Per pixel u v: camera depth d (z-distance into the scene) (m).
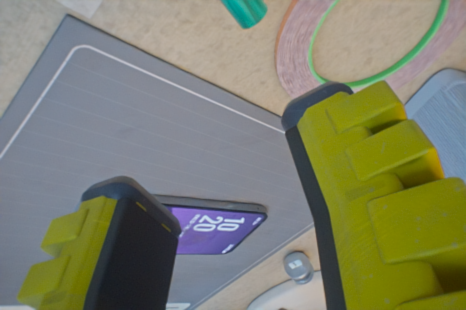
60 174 0.249
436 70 0.280
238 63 0.224
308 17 0.208
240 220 0.344
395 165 0.057
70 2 0.173
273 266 0.488
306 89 0.250
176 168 0.277
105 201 0.087
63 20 0.176
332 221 0.058
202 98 0.233
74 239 0.083
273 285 0.544
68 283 0.075
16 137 0.218
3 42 0.179
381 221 0.052
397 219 0.051
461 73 0.282
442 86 0.275
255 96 0.249
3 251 0.296
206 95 0.232
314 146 0.068
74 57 0.190
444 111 0.272
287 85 0.242
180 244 0.347
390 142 0.059
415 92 0.293
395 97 0.065
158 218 0.094
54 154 0.235
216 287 0.479
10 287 0.339
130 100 0.219
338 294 0.051
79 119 0.220
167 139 0.252
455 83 0.271
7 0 0.166
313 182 0.064
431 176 0.059
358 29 0.230
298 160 0.069
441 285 0.052
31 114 0.209
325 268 0.054
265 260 0.466
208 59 0.216
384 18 0.230
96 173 0.258
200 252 0.370
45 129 0.219
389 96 0.065
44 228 0.289
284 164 0.312
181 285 0.443
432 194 0.051
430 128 0.279
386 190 0.055
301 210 0.384
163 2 0.184
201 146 0.266
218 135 0.263
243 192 0.328
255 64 0.228
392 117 0.065
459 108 0.264
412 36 0.248
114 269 0.077
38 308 0.075
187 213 0.311
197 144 0.264
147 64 0.204
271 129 0.274
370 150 0.060
